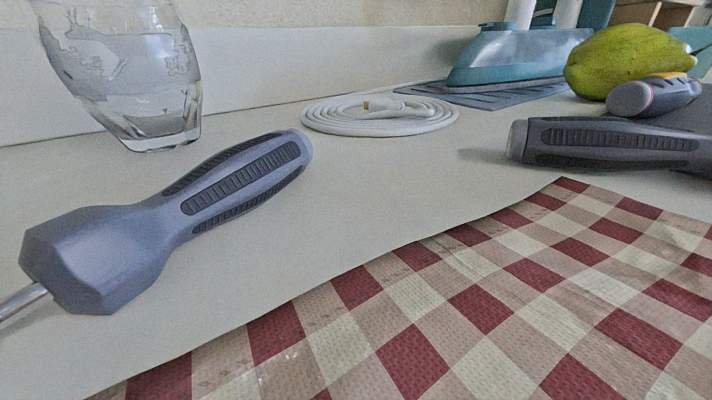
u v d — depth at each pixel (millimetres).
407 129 194
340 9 329
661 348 59
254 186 104
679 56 218
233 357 61
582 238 91
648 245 88
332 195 125
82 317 72
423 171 144
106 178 150
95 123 230
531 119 140
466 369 57
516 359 58
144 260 70
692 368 55
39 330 69
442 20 426
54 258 59
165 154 181
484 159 155
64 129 220
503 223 100
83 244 62
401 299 73
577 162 131
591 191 119
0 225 112
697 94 200
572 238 92
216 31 251
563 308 69
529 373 56
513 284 76
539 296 72
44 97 207
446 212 110
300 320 68
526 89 326
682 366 56
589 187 121
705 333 62
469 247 89
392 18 374
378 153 169
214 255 92
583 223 99
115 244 67
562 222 100
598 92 258
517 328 64
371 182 135
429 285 77
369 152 171
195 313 72
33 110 207
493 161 153
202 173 94
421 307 70
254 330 66
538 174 137
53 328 70
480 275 79
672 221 98
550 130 132
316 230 102
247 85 285
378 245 94
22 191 139
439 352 60
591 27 378
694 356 58
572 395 52
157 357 62
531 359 58
